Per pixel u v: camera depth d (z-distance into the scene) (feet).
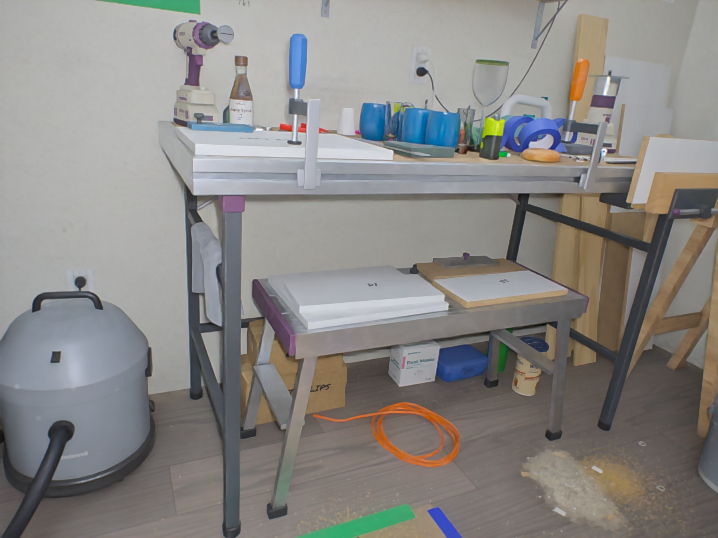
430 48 5.451
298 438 3.924
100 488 4.207
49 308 3.932
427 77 5.553
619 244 7.063
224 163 2.763
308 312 3.786
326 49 5.016
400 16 5.212
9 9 3.915
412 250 6.287
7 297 4.592
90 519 3.911
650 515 4.439
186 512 4.050
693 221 5.284
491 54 5.805
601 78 5.161
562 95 6.432
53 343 3.643
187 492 4.245
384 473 4.652
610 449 5.262
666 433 5.611
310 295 3.945
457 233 6.490
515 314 4.422
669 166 4.097
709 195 4.222
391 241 6.112
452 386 6.155
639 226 7.172
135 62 4.381
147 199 4.802
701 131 6.936
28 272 4.593
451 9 5.417
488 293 4.478
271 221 5.391
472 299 4.311
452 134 3.794
